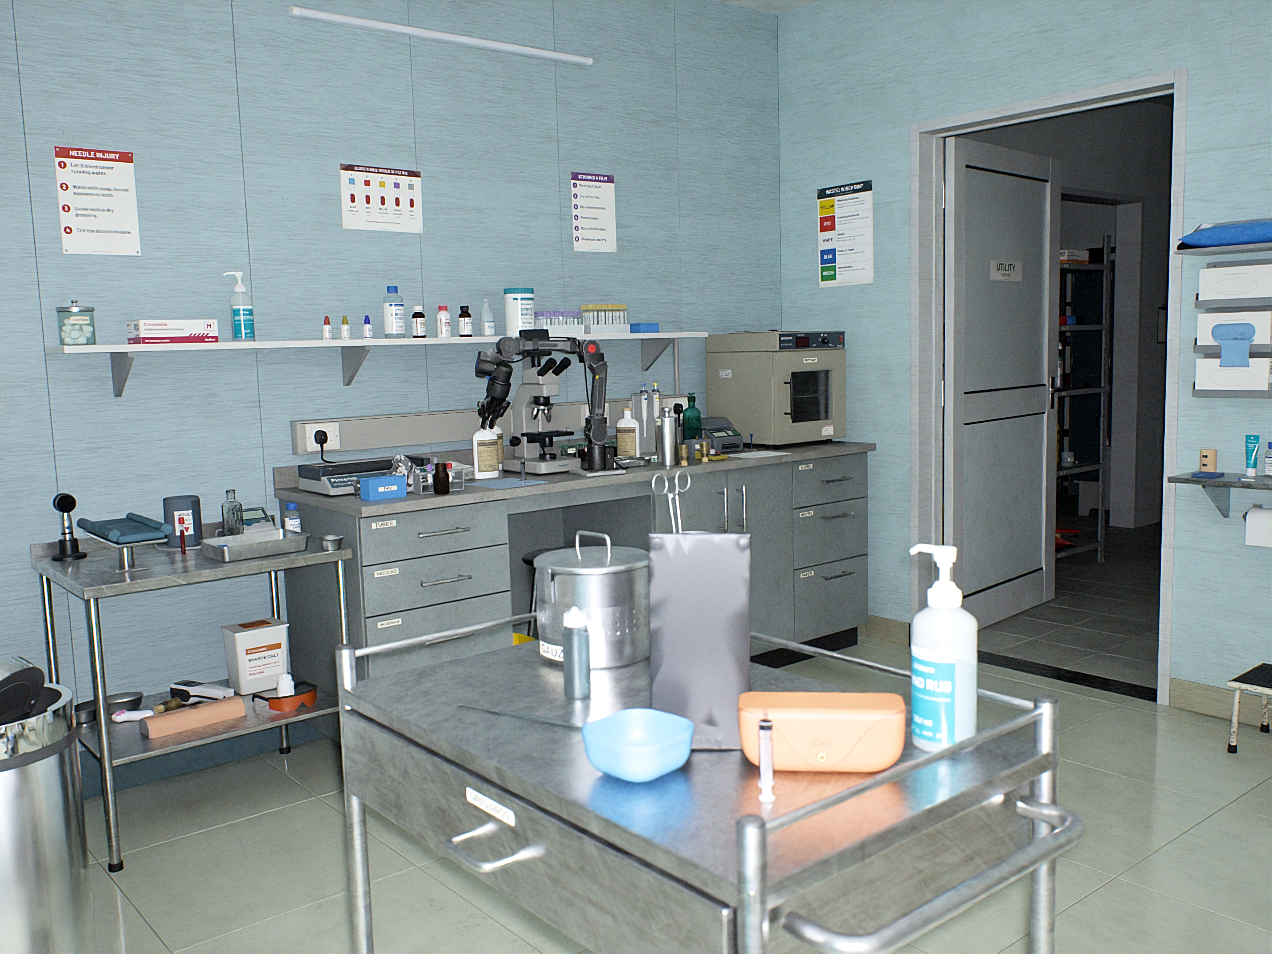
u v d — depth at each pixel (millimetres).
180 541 3278
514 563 4188
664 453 3946
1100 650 4551
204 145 3403
